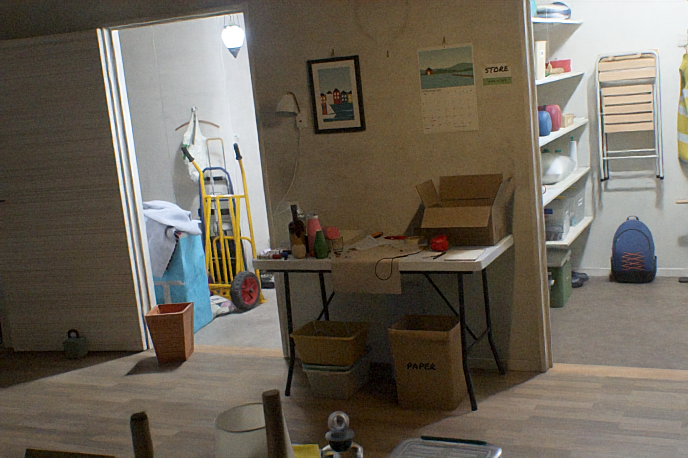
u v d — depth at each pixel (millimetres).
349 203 4879
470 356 4754
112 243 5552
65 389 5073
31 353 5872
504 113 4407
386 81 4640
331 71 4742
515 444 3765
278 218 5094
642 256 5999
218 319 6248
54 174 5570
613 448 3635
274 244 5130
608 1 5993
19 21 5619
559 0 6128
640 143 6091
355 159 4808
